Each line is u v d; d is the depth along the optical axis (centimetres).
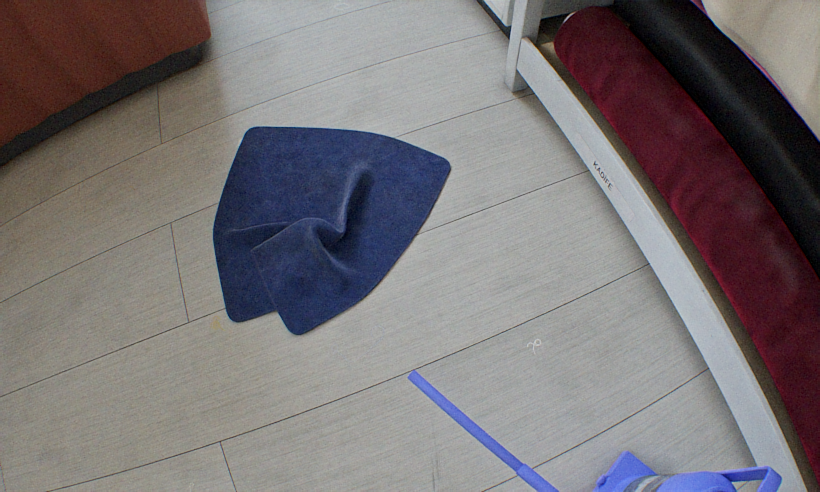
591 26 66.0
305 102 88.4
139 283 71.9
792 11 29.4
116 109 89.7
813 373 44.1
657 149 59.8
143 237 75.7
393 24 98.4
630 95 61.9
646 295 71.2
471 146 83.4
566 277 72.7
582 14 67.1
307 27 98.6
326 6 101.9
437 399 55.7
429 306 70.7
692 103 59.5
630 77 61.9
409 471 60.3
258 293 71.1
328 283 71.8
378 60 93.2
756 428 51.6
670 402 63.7
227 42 97.4
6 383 62.6
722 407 62.9
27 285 71.2
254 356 67.1
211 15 102.5
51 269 72.8
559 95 73.1
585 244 75.1
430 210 77.8
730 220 52.7
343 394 64.9
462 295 71.5
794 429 50.5
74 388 63.4
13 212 78.5
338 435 62.4
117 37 72.5
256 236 74.7
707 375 65.3
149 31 76.6
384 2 102.1
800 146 47.2
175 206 78.4
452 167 81.5
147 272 72.8
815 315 45.5
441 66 92.3
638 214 64.9
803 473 47.7
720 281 55.8
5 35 56.5
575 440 61.9
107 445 59.8
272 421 63.0
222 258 73.7
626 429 62.3
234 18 101.4
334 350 67.7
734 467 58.7
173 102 89.7
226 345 67.7
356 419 63.4
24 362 64.7
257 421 62.9
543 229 76.3
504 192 79.3
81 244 75.1
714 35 55.1
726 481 39.8
